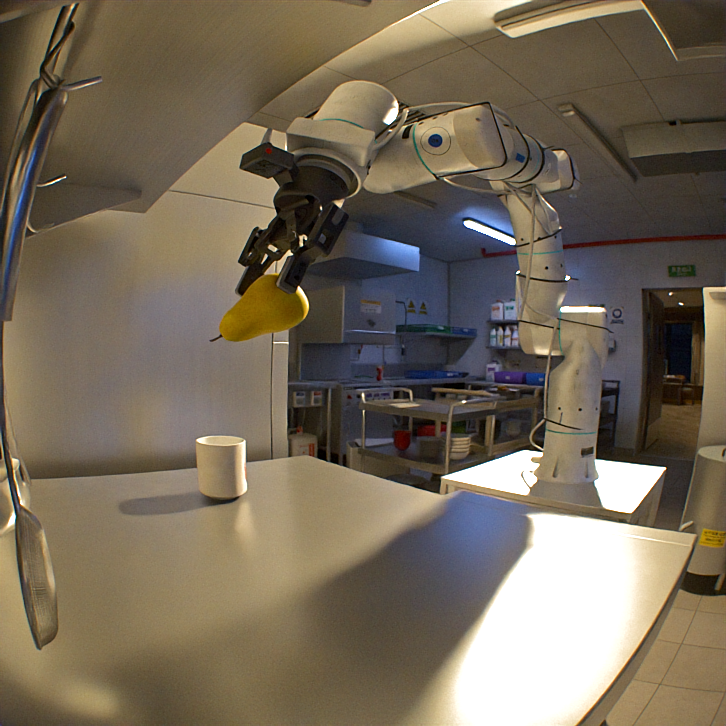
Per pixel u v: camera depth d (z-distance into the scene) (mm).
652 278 4150
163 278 812
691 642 995
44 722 106
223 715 176
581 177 2783
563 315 907
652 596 299
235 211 904
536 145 621
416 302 5916
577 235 4355
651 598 296
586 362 873
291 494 677
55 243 654
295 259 420
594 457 898
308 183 444
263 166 423
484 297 5904
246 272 465
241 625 296
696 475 1543
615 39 1105
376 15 225
